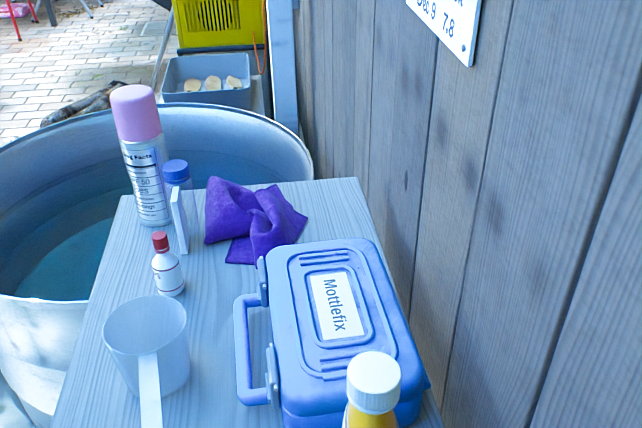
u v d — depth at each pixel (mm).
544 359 375
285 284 538
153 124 652
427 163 606
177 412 493
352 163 1123
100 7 4734
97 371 532
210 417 488
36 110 3030
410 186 682
